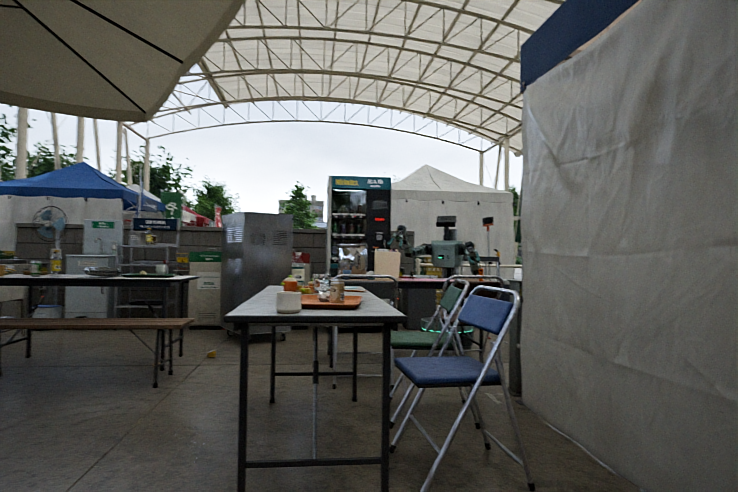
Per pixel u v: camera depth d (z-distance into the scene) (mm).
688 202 1602
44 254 6035
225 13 2637
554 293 2483
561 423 2419
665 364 1699
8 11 3347
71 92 4194
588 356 2186
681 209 1631
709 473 1511
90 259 5428
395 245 6520
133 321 3267
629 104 1914
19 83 3987
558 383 2449
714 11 1520
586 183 2201
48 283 3479
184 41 3108
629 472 1894
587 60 2242
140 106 4569
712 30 1527
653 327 1766
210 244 6257
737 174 1423
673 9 1714
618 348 1967
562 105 2419
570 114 2333
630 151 1913
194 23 2845
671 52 1688
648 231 1807
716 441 1486
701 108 1556
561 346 2425
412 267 6536
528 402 2802
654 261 1766
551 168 2537
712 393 1498
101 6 3027
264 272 4727
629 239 1927
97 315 5420
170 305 5685
